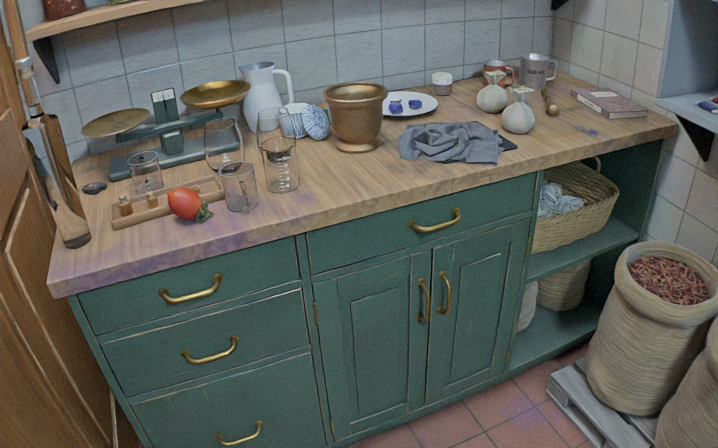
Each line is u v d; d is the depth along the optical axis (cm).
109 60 120.4
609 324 132.1
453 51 160.5
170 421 109.8
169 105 117.1
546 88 146.4
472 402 158.8
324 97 112.1
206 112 138.7
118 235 92.4
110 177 111.0
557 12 166.5
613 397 134.2
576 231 148.0
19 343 80.8
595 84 160.5
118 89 125.1
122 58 121.7
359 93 120.5
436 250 116.5
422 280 118.8
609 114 131.0
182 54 128.0
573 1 157.5
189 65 130.3
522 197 119.9
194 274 94.2
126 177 112.7
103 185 108.2
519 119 120.8
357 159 114.4
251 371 112.0
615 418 135.6
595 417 137.1
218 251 91.7
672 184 140.3
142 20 119.1
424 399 145.4
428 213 110.2
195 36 127.1
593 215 146.4
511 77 165.5
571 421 147.3
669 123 130.0
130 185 110.3
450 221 108.8
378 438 149.4
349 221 102.8
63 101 119.9
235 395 113.7
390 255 111.6
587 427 143.0
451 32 156.8
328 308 111.9
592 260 177.4
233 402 114.6
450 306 129.4
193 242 89.2
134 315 92.9
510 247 127.1
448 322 132.2
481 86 157.1
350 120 111.9
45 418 80.0
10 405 66.8
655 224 150.7
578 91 146.0
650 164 141.4
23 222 98.6
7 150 94.7
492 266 127.7
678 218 140.9
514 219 122.3
